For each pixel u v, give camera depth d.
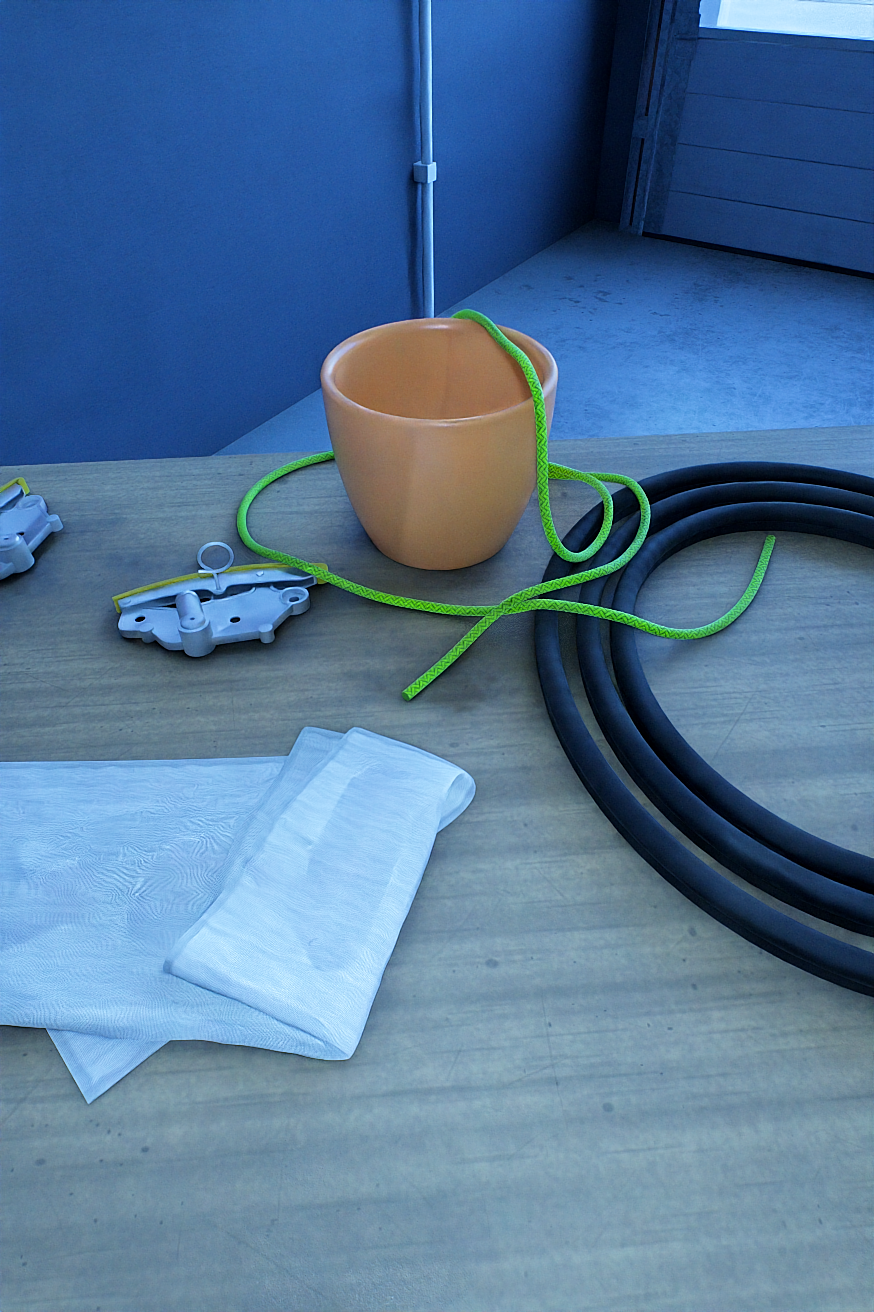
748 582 0.450
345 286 2.056
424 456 0.389
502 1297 0.229
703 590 0.446
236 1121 0.262
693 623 0.427
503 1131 0.259
